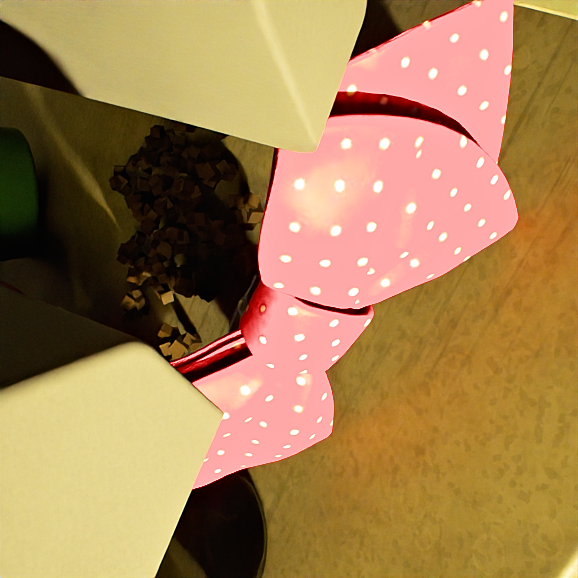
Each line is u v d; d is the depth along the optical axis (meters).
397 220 0.128
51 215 0.316
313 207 0.118
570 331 0.138
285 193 0.116
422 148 0.121
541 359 0.142
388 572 0.168
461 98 0.128
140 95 0.061
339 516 0.180
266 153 0.206
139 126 0.262
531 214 0.145
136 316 0.241
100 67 0.056
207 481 0.176
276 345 0.140
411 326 0.166
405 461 0.166
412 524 0.164
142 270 0.237
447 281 0.159
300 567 0.190
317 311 0.137
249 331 0.143
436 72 0.123
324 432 0.174
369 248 0.127
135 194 0.244
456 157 0.125
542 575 0.140
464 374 0.155
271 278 0.129
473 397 0.153
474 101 0.130
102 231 0.279
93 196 0.286
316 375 0.155
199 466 0.058
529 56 0.146
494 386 0.150
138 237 0.242
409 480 0.165
